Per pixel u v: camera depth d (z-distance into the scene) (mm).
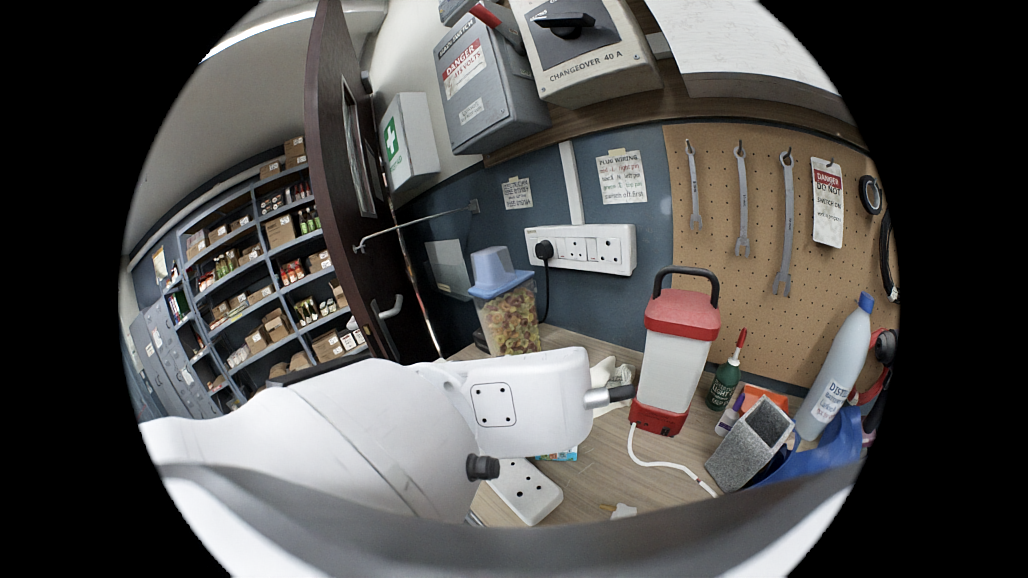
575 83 215
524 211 537
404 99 547
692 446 226
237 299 1352
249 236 1461
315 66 205
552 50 198
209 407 879
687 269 200
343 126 448
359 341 2352
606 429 308
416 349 887
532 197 501
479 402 110
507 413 108
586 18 120
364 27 500
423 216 963
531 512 191
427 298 1372
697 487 169
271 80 496
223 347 1318
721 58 71
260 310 1714
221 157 735
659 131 249
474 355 571
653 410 258
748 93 94
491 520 210
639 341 445
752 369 248
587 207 414
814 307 134
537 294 629
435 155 688
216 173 844
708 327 176
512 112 297
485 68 273
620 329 472
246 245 1464
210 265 1105
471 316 998
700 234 267
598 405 106
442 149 662
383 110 876
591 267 419
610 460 258
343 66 372
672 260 332
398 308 546
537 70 235
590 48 166
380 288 628
